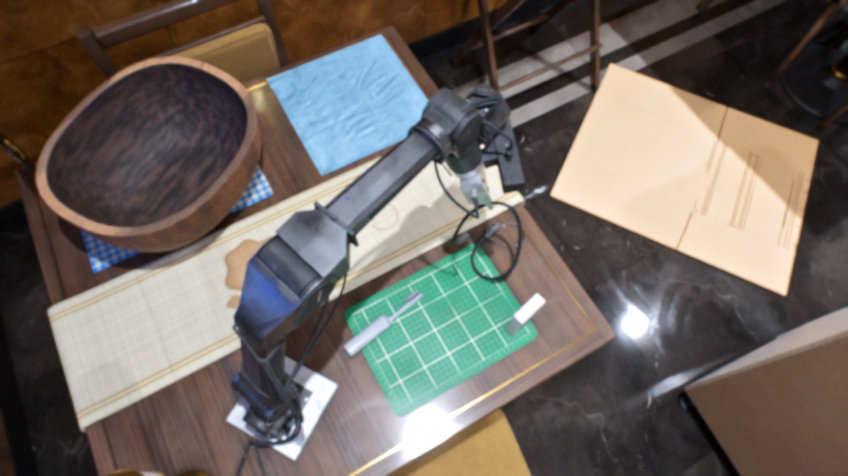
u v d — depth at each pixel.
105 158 1.031
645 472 1.569
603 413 1.639
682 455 1.591
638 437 1.611
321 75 1.229
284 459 0.875
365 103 1.197
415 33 2.121
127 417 0.898
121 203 1.032
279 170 1.116
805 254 1.890
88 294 0.988
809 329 1.411
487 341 0.965
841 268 1.869
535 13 2.379
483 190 0.772
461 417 0.910
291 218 0.592
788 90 2.202
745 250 1.879
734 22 2.383
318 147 1.142
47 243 1.033
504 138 0.763
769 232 1.911
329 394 0.912
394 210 1.080
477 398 0.924
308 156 1.133
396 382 0.930
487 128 0.717
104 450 0.875
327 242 0.579
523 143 2.071
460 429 0.901
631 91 2.185
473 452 1.139
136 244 0.876
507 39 2.307
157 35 1.569
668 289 1.821
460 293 1.004
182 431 0.890
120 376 0.926
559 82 2.209
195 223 0.901
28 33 1.383
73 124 0.956
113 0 1.423
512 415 1.630
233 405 0.910
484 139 0.720
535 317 0.990
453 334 0.969
